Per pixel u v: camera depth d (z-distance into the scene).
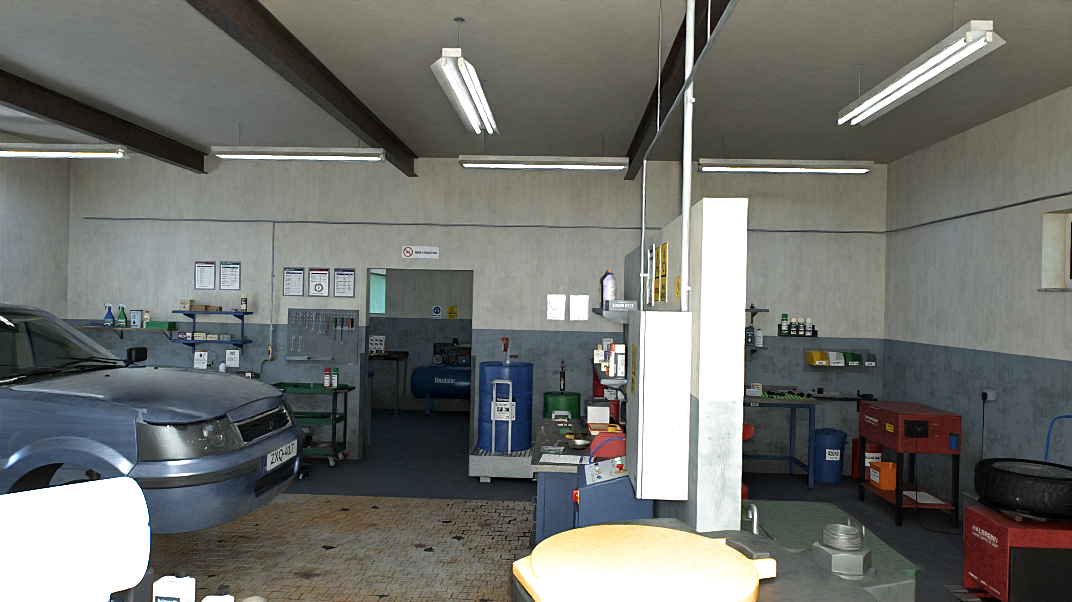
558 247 7.738
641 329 2.605
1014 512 4.013
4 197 7.046
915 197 6.962
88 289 7.958
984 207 5.808
